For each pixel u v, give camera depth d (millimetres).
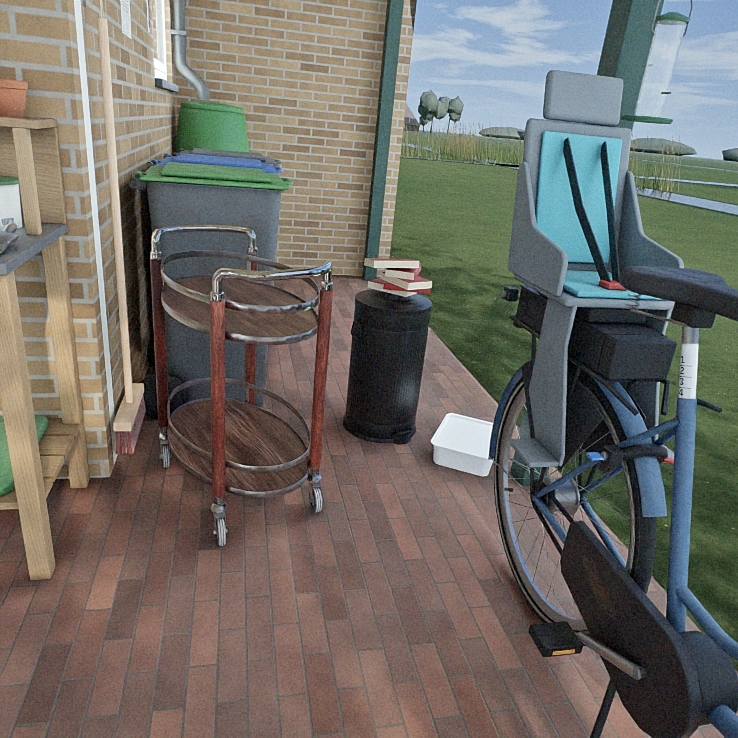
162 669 1337
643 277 1063
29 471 1423
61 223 1632
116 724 1210
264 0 4047
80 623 1434
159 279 1849
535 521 1986
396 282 2184
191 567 1642
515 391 1688
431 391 2896
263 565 1675
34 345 1777
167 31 3754
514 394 1695
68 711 1226
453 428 2375
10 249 1323
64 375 1770
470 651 1462
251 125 4339
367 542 1808
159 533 1759
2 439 1665
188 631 1441
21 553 1632
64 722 1204
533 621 1572
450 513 1984
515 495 2119
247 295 1886
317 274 1544
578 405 1323
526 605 1624
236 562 1676
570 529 1334
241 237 2207
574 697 1368
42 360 1799
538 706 1337
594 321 1261
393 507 1986
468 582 1687
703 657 1021
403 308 2199
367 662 1405
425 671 1396
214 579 1608
